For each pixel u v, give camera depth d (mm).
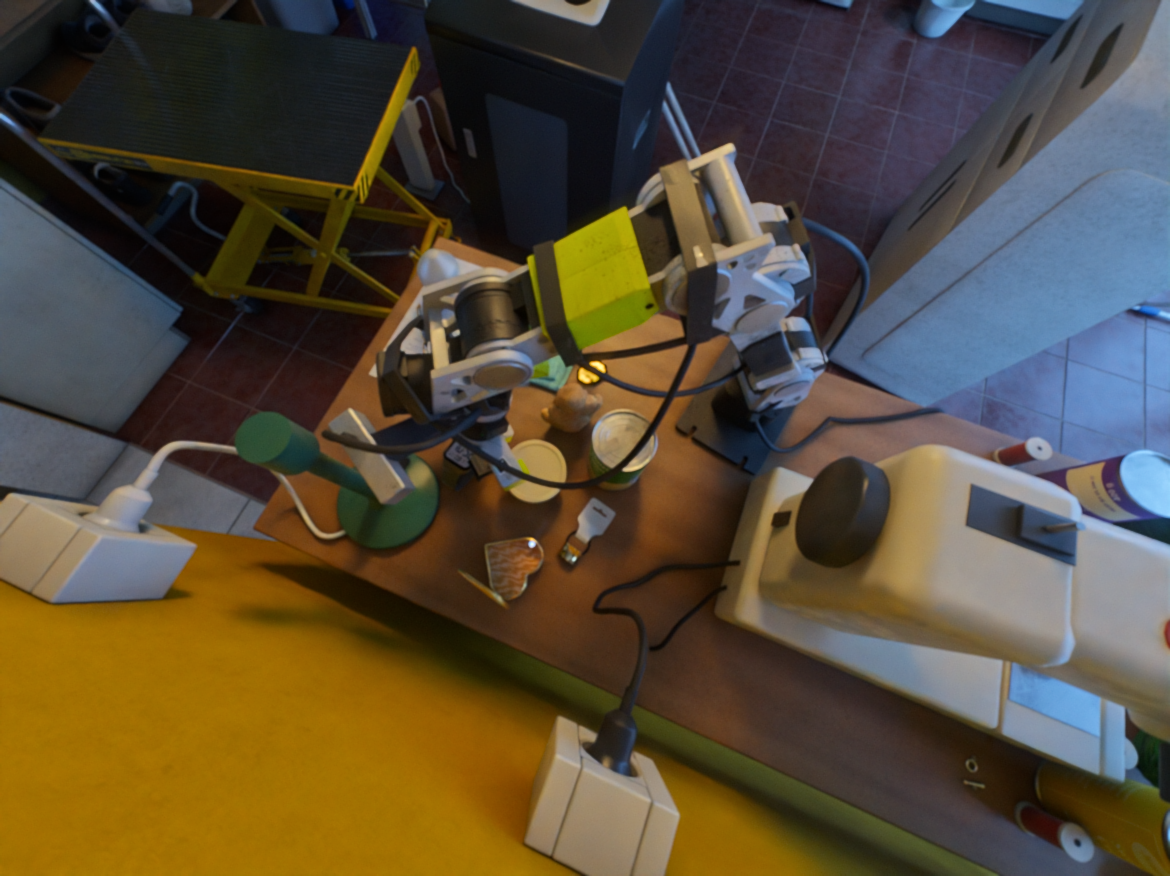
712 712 490
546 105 1016
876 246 1629
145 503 338
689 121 1845
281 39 1023
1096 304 913
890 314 1195
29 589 280
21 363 1121
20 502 297
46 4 1178
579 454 584
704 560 542
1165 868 374
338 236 1384
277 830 182
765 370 427
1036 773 474
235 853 164
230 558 561
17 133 940
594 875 237
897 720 490
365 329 1514
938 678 435
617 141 1019
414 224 1520
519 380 324
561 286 286
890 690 478
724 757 649
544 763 288
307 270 1588
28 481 1178
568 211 1271
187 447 364
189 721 225
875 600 285
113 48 1005
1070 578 260
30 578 282
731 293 274
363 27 1922
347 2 2021
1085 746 418
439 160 1762
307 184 898
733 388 543
